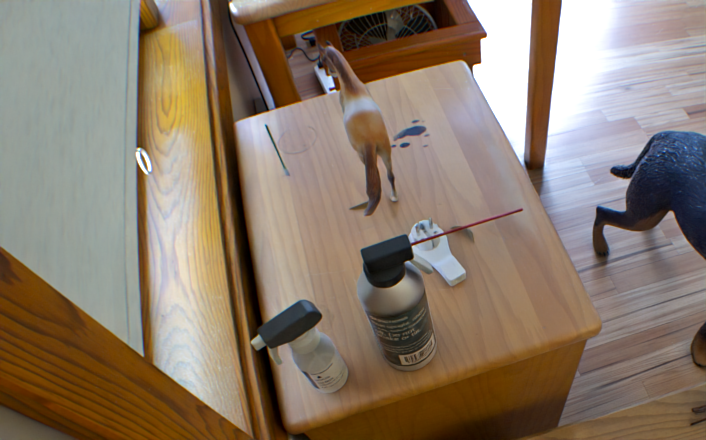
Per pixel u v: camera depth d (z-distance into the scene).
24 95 0.421
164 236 0.693
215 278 0.666
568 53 1.969
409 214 0.731
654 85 1.906
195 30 0.877
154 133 0.772
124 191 0.596
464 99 0.821
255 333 0.669
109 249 0.526
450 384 0.687
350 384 0.637
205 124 0.777
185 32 0.876
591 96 1.872
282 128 0.800
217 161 0.753
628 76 1.922
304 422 0.620
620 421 0.775
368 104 0.651
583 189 1.698
